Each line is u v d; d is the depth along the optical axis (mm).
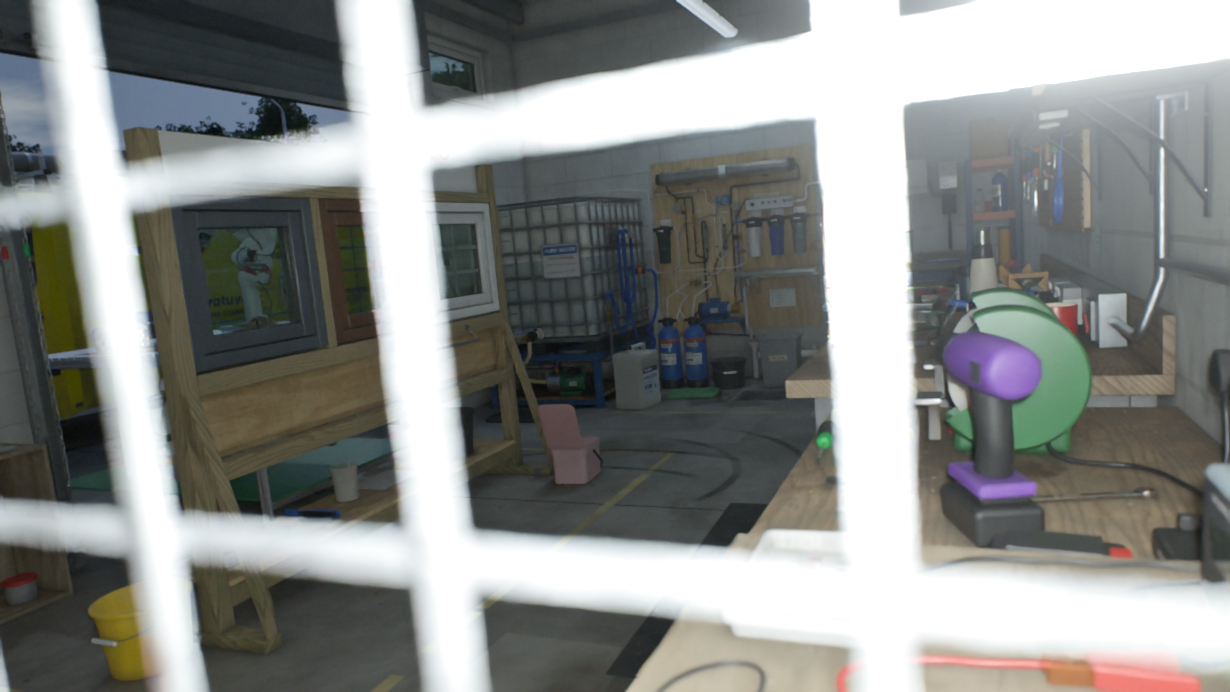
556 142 7270
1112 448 1140
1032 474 1057
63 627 2953
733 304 6710
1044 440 1046
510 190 7210
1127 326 1486
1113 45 64
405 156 90
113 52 3776
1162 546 742
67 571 3260
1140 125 1150
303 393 3124
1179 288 1316
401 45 5279
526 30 7217
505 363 4381
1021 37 66
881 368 71
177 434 2597
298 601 2998
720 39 6561
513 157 7275
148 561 115
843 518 960
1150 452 1107
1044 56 66
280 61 4699
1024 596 74
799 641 540
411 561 100
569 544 3334
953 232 6104
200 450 2585
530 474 4427
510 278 6252
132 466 113
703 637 559
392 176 89
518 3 7133
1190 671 468
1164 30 62
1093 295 1707
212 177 103
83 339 6315
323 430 3126
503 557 95
